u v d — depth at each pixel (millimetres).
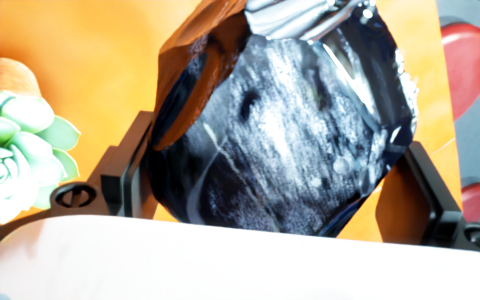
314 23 96
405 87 113
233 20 94
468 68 1049
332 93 98
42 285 57
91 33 355
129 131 121
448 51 982
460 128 2700
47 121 291
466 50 1002
